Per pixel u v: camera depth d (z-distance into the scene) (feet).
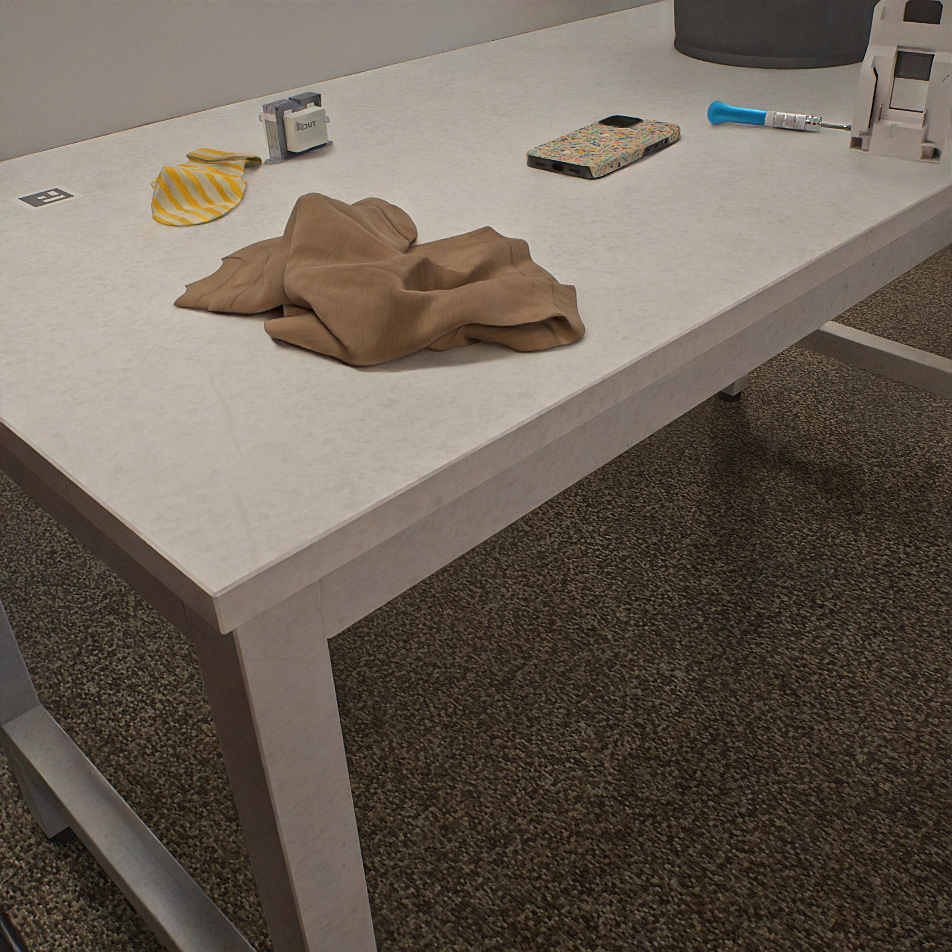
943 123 2.792
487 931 3.805
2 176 3.054
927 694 4.708
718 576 5.464
